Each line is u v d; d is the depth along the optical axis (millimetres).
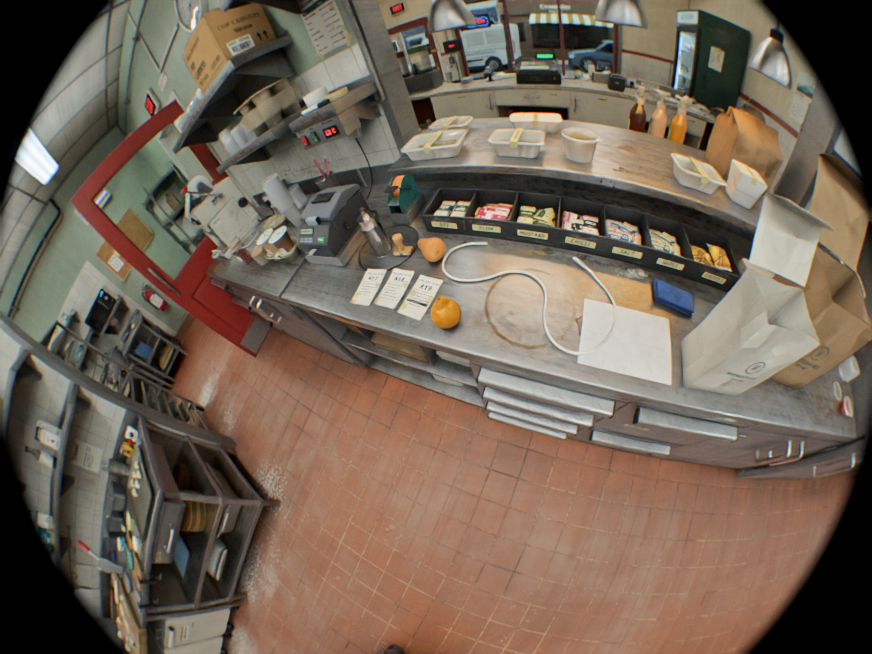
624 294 525
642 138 632
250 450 1536
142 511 486
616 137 657
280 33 495
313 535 1135
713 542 509
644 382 415
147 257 987
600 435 726
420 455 1292
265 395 1770
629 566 672
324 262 862
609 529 824
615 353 465
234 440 1616
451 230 762
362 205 857
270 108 617
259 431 1608
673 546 624
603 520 860
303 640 703
